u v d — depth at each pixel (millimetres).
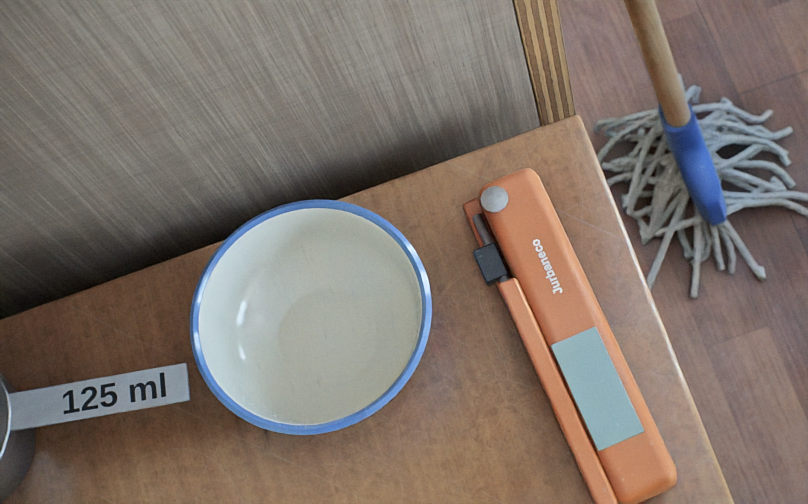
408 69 662
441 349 672
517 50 676
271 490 664
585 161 689
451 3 623
